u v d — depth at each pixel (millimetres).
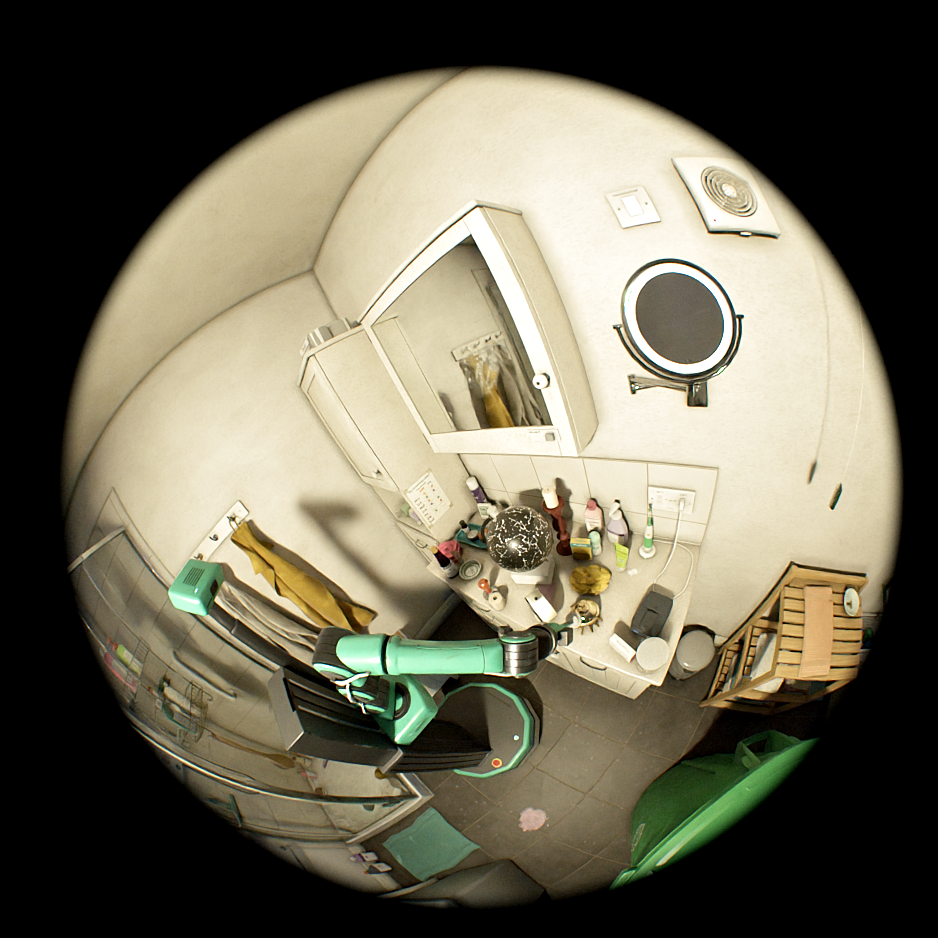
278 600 975
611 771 562
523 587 824
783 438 273
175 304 243
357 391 808
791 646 207
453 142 194
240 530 784
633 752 599
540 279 397
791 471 282
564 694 1042
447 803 621
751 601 532
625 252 295
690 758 393
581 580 711
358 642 323
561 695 1044
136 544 352
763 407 286
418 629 1646
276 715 289
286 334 860
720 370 246
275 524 971
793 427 239
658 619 497
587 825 321
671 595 551
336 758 289
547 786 614
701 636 725
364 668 303
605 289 382
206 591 298
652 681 404
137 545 358
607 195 208
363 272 703
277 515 977
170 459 532
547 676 1173
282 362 885
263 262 497
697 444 465
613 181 176
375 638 327
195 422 615
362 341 780
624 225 245
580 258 360
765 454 330
